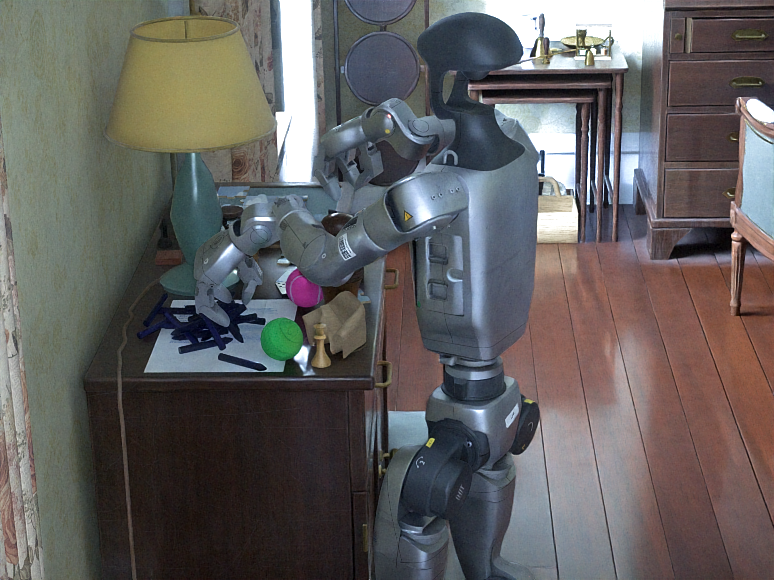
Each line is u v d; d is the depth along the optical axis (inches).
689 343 183.28
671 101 200.71
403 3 210.03
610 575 139.22
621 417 166.68
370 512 116.05
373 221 92.03
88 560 108.97
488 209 92.77
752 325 187.58
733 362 178.38
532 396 171.61
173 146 107.46
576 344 183.68
